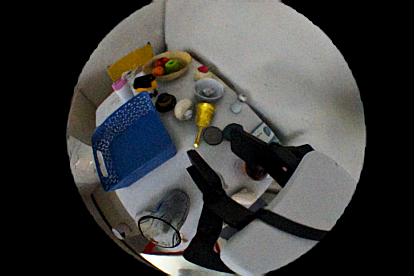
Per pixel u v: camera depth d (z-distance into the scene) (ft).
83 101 0.854
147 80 0.911
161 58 1.165
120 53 1.181
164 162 0.976
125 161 0.865
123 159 0.864
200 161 0.240
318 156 0.164
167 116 1.151
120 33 0.597
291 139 1.171
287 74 0.743
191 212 0.863
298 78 0.672
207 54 1.372
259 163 0.294
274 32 0.493
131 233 1.681
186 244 0.677
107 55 0.837
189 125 1.164
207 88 1.261
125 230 1.445
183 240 0.666
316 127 0.765
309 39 0.282
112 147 0.862
